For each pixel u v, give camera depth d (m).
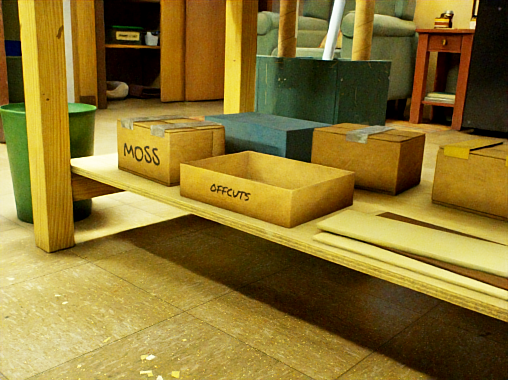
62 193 1.193
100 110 3.538
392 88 3.417
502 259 0.708
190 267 1.158
